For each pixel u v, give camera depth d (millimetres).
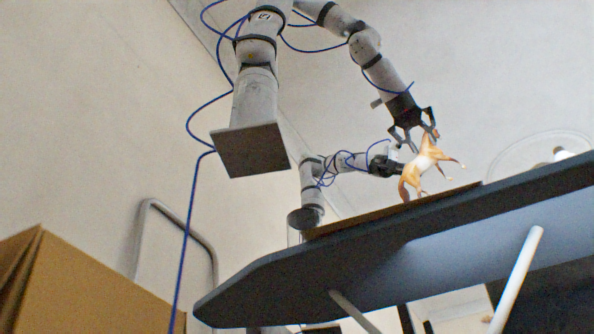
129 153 1522
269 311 1234
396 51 2492
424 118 2849
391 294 1174
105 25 1651
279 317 1263
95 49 1552
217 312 1235
